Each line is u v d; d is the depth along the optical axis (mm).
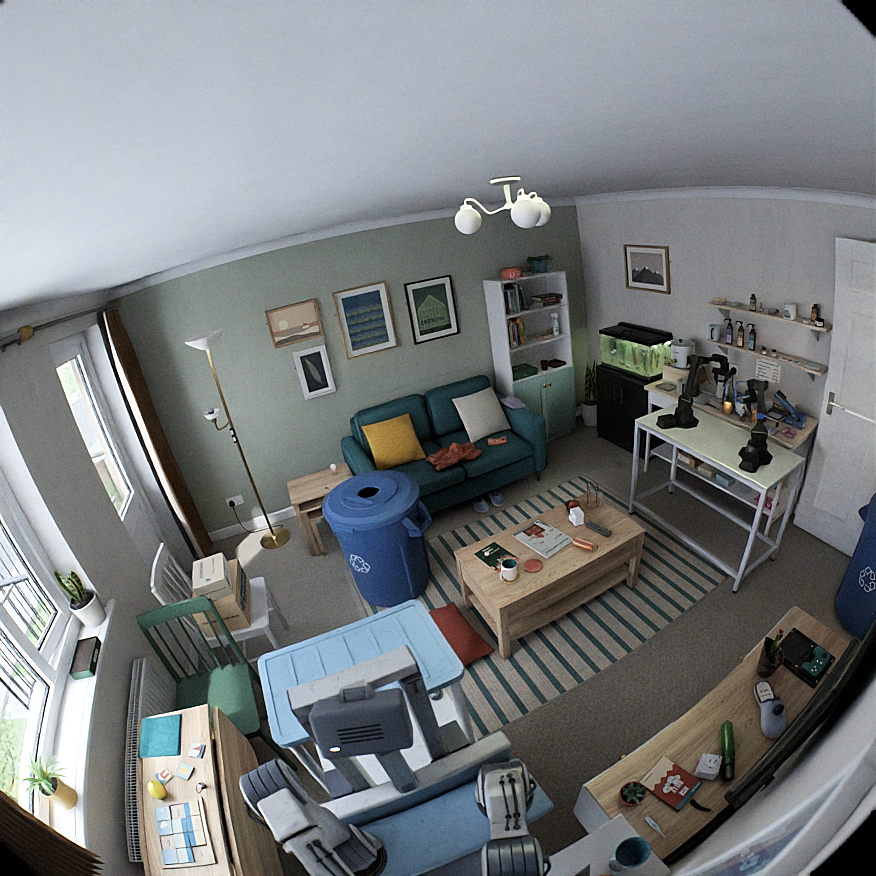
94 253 982
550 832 1243
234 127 448
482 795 698
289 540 3492
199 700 1627
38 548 1358
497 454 3373
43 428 1502
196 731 1212
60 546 1434
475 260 3690
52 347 1926
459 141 826
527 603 2061
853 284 1632
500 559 2286
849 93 258
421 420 3664
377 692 632
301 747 887
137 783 1002
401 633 1115
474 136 790
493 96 521
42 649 1171
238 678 1750
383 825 747
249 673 1782
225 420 3343
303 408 3561
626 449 3854
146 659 1592
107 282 2026
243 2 186
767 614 1902
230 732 1333
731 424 2430
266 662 1066
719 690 1232
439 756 856
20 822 354
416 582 2655
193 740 1175
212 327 3079
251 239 2433
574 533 2357
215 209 1021
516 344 3839
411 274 3529
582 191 2958
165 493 3065
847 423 1900
